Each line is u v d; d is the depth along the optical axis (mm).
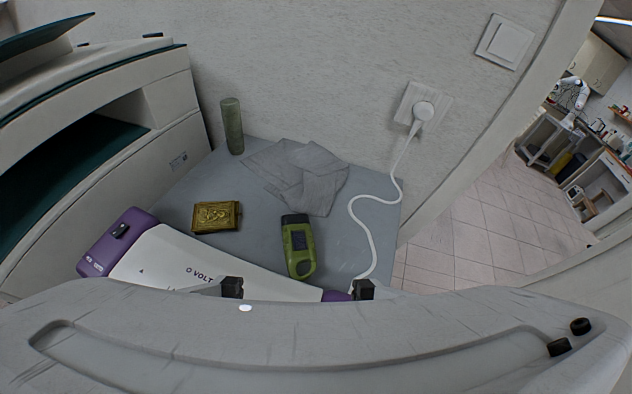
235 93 479
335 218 401
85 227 277
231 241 339
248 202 401
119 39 412
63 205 230
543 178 2054
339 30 308
